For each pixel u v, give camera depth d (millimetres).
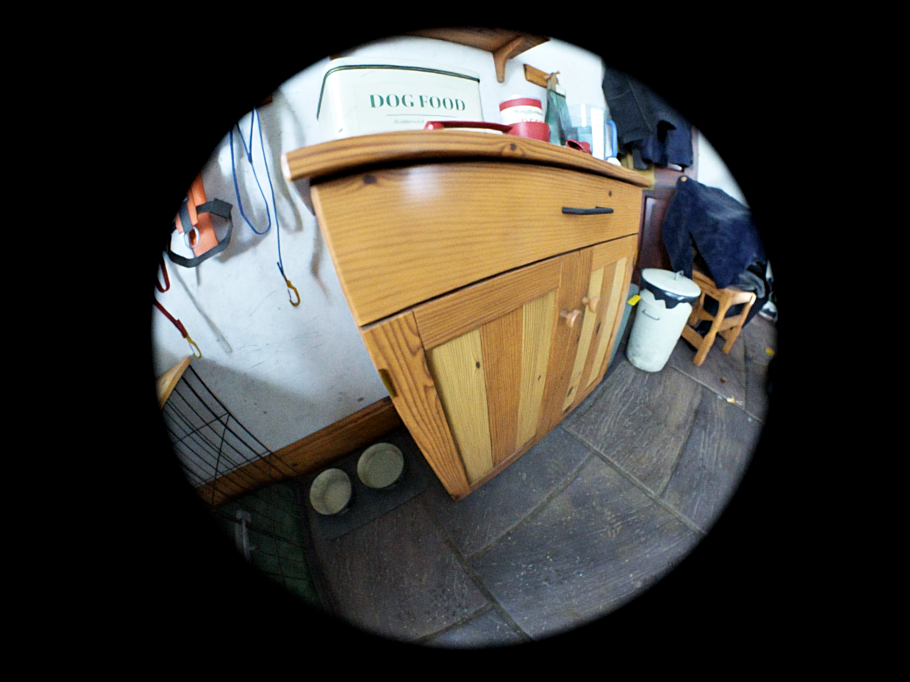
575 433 728
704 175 1405
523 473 641
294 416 579
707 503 347
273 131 255
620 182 333
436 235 196
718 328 690
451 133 139
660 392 770
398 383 246
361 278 175
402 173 152
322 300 512
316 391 598
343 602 305
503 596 338
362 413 717
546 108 516
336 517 538
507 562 419
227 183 250
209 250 262
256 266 377
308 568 344
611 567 333
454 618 294
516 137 169
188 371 323
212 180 221
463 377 315
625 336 1124
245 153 243
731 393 620
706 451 488
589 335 529
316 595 278
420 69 173
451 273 224
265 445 542
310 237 430
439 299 231
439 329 247
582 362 582
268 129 245
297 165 96
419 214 178
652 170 876
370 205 152
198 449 374
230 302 363
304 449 622
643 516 419
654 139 653
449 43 304
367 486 584
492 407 397
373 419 748
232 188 264
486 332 301
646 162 808
